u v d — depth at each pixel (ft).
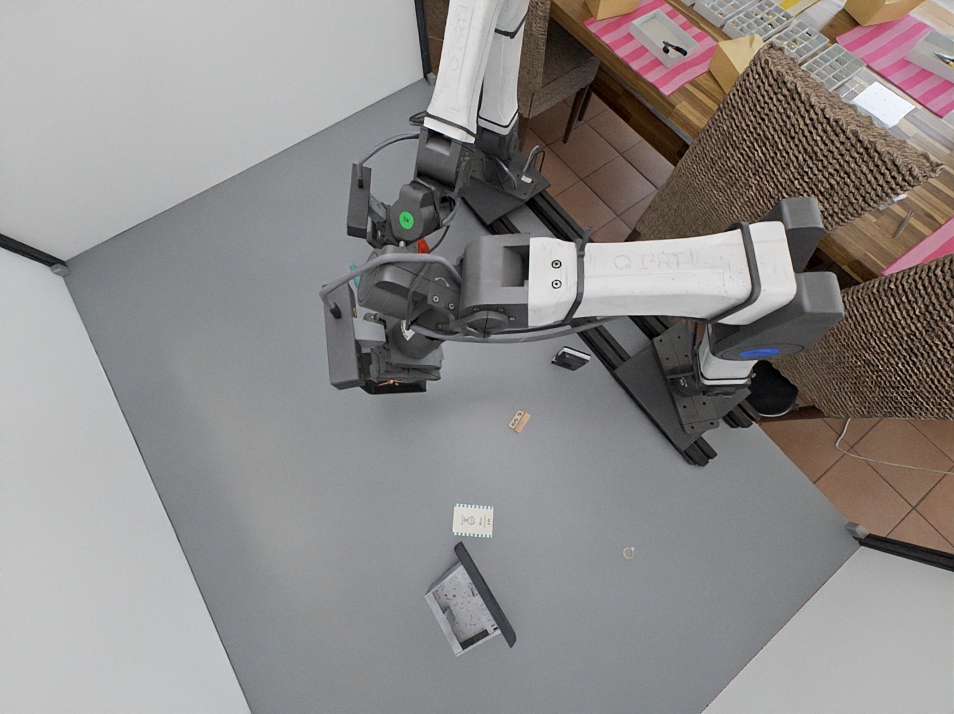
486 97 1.722
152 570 1.678
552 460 2.005
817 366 3.483
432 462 2.002
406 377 1.251
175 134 2.165
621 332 2.228
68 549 1.442
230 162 2.489
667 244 0.747
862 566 1.787
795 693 1.514
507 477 1.979
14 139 1.789
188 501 1.944
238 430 2.054
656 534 1.896
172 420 2.071
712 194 3.205
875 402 3.224
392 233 1.729
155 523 1.835
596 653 1.744
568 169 6.071
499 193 2.352
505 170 2.161
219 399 2.106
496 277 0.809
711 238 0.730
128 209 2.346
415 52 2.651
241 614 1.792
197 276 2.342
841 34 3.467
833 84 3.255
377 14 2.297
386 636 1.764
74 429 1.770
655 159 6.130
